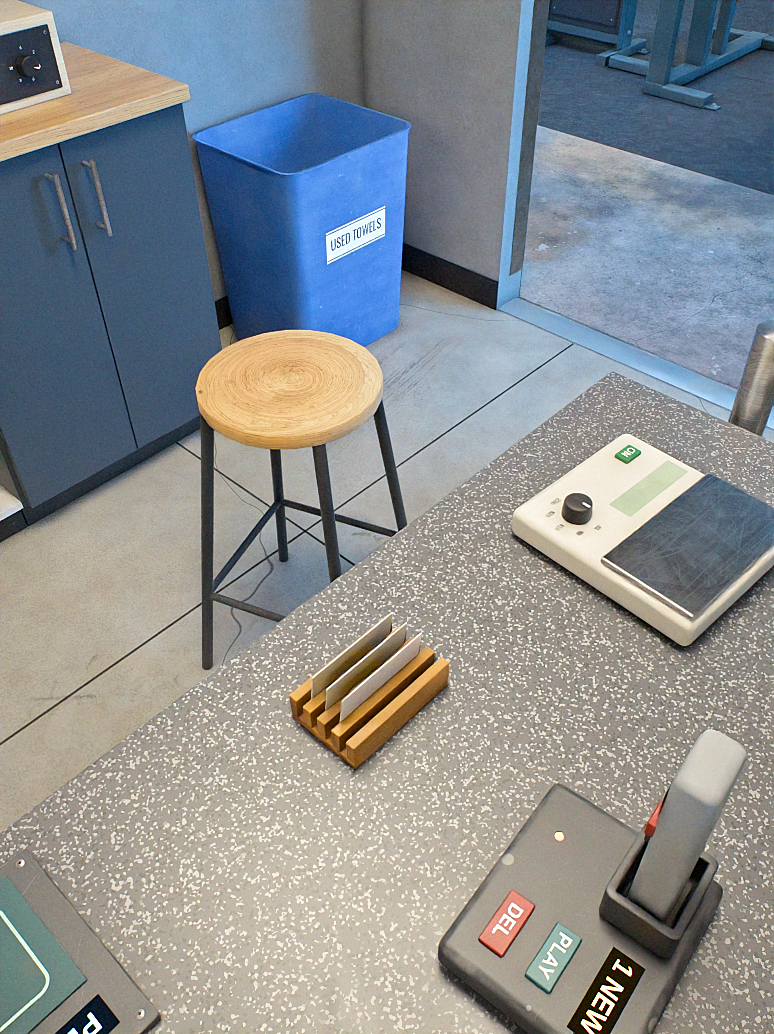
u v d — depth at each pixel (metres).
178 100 1.848
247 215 2.400
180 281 2.101
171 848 0.641
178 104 1.880
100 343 2.017
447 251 2.935
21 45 1.692
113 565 2.098
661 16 4.156
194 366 2.258
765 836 0.642
